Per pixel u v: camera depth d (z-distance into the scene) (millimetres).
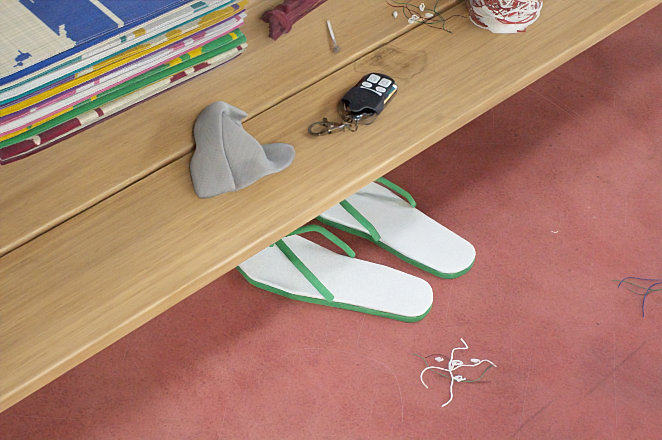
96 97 1524
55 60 1449
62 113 1505
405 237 1713
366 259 1704
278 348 1596
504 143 1871
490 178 1819
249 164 1463
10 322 1332
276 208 1459
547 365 1589
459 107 1590
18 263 1390
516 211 1775
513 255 1717
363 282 1655
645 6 1759
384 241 1709
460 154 1852
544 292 1673
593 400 1554
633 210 1783
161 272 1387
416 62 1649
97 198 1465
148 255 1403
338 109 1581
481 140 1874
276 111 1575
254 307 1641
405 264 1700
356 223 1728
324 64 1641
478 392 1557
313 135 1541
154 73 1560
